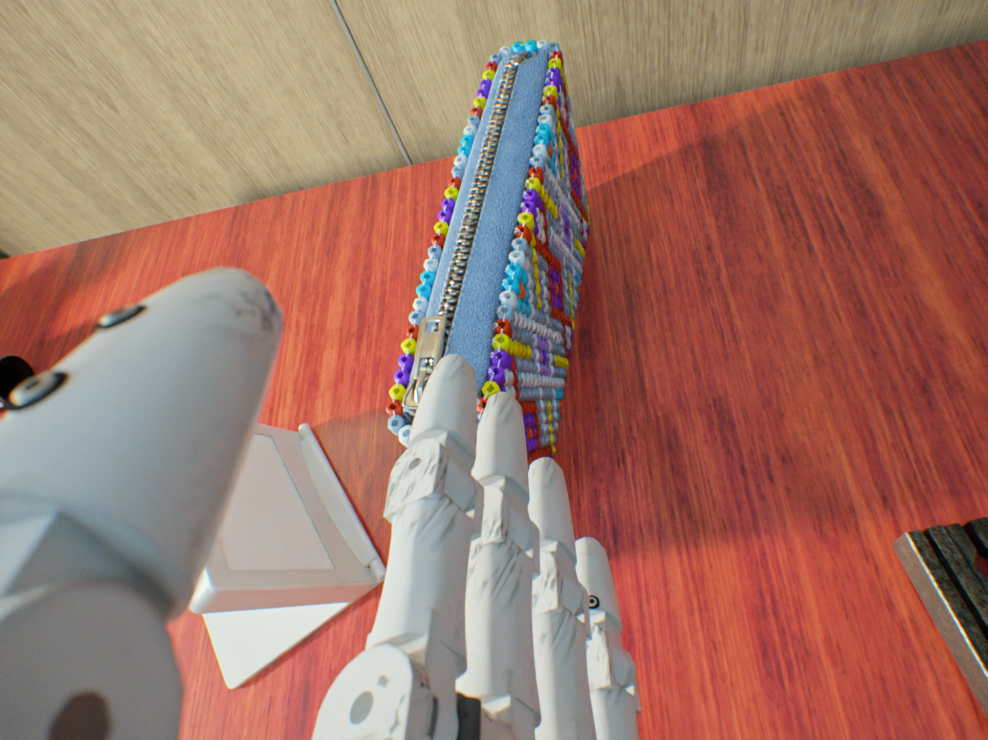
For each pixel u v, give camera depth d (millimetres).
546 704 109
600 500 239
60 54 546
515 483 133
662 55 517
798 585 208
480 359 172
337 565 233
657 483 236
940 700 184
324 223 357
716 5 481
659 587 218
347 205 359
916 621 195
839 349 244
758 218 283
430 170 356
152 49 543
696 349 259
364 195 360
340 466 275
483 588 110
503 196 199
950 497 209
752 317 260
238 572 194
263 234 366
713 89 545
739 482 229
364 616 240
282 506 238
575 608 132
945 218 260
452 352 174
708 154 309
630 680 136
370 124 614
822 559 210
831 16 488
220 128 617
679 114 328
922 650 191
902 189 272
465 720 79
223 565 192
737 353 254
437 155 608
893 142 285
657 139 323
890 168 279
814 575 208
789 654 199
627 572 224
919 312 243
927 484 213
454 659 86
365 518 260
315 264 342
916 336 239
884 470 218
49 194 691
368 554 246
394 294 317
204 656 248
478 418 164
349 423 285
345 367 302
